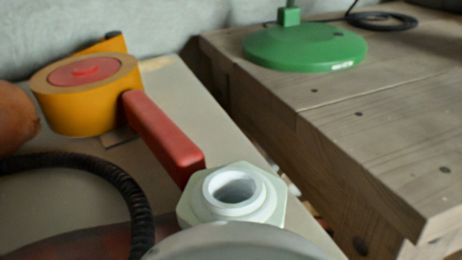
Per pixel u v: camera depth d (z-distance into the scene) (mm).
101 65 338
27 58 482
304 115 300
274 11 598
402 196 209
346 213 292
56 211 241
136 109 272
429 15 563
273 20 607
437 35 472
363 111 301
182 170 213
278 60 384
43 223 231
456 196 207
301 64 374
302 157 351
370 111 301
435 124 277
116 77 309
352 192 276
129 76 316
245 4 569
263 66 400
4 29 452
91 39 502
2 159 273
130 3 497
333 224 326
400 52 422
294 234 105
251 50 414
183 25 547
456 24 512
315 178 336
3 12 442
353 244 287
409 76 360
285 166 397
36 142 321
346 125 283
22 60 481
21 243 217
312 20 569
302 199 945
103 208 241
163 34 542
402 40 461
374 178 227
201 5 541
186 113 354
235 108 515
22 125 282
